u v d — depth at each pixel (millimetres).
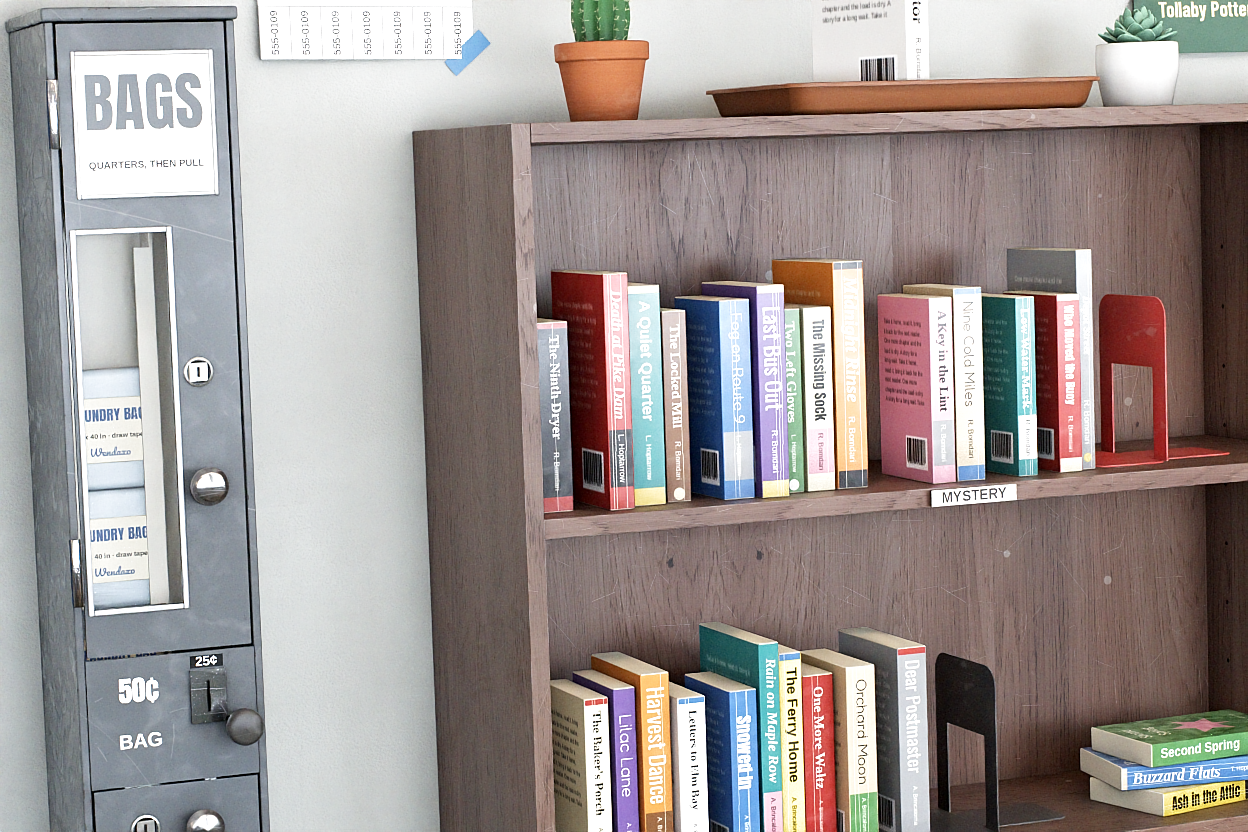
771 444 2662
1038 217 3024
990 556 3031
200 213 2532
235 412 2556
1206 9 3098
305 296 2758
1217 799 2898
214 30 2526
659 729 2651
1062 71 3045
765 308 2650
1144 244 3074
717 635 2768
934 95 2688
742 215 2899
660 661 2899
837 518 2962
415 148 2777
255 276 2739
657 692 2648
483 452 2643
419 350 2804
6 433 2662
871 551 2979
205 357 2543
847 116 2634
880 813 2790
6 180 2646
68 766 2588
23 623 2680
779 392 2661
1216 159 3062
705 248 2886
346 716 2802
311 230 2756
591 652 2871
